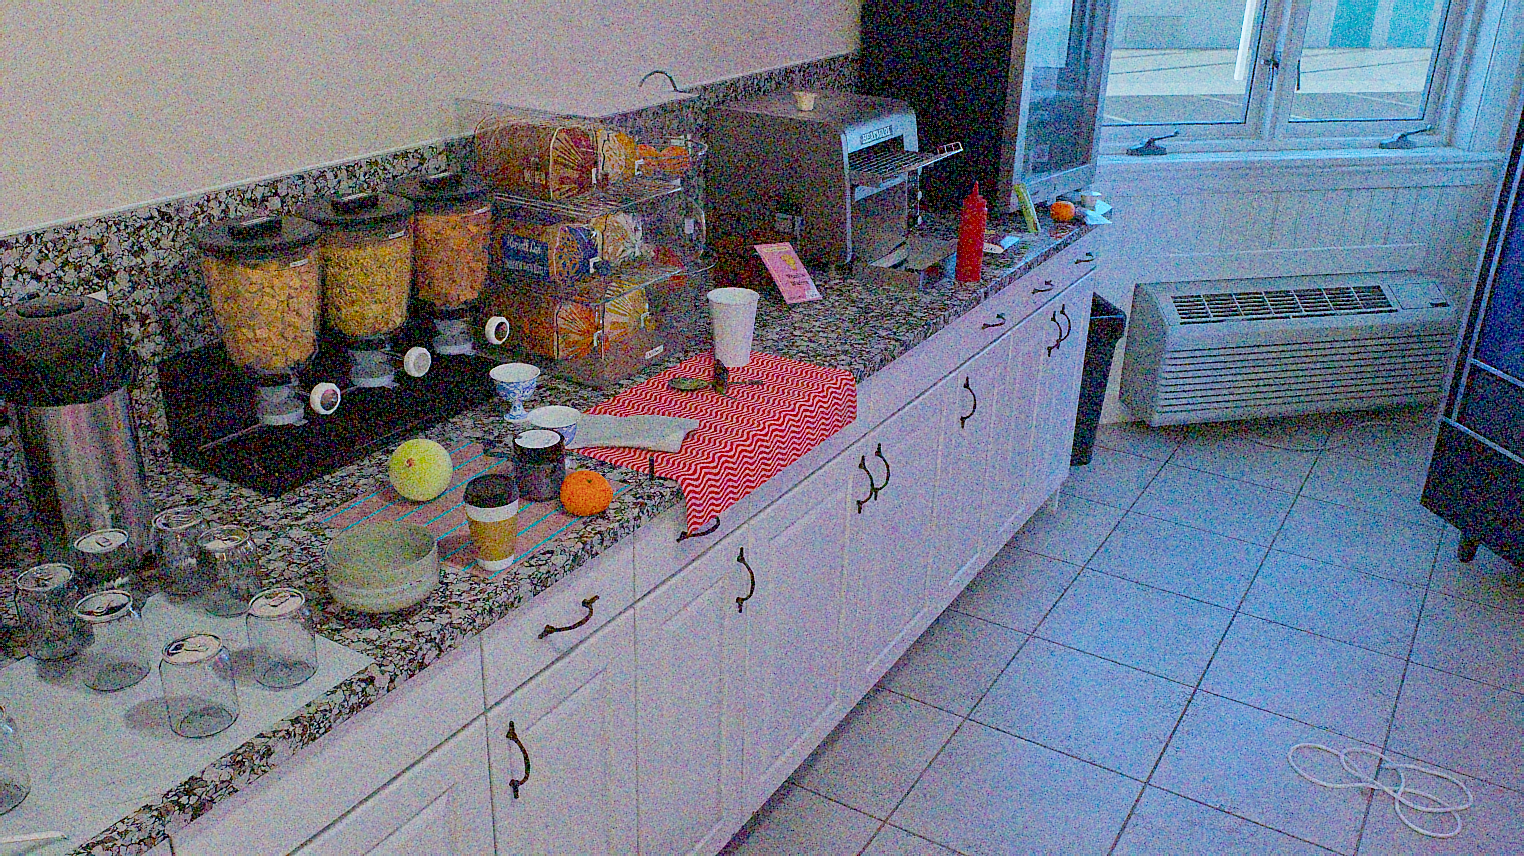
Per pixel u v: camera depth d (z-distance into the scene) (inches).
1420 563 139.35
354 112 78.30
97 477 58.29
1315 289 166.40
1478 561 140.13
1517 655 123.29
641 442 74.67
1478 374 129.73
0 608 57.91
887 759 106.40
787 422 80.21
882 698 114.18
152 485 69.40
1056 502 146.88
